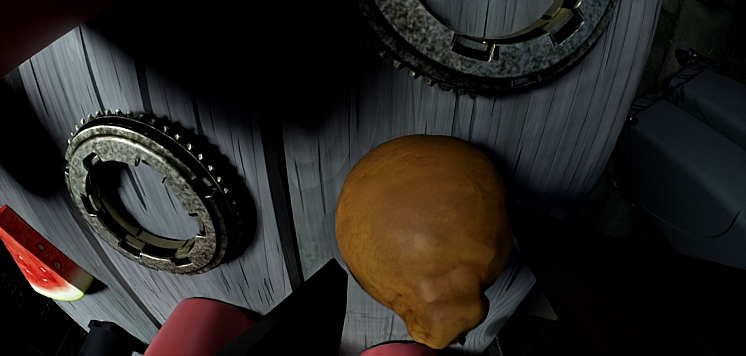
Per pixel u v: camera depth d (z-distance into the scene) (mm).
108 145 108
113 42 99
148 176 142
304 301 86
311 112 126
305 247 174
